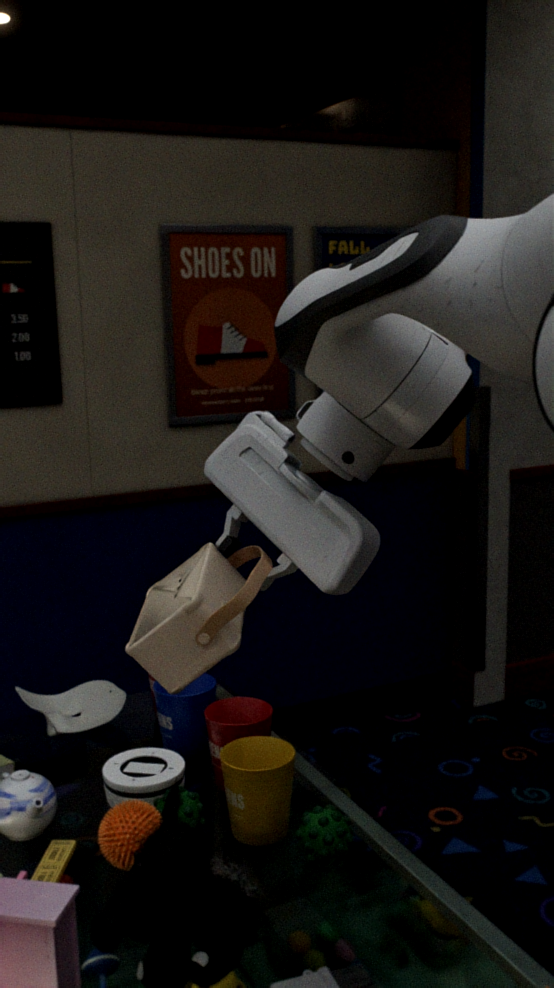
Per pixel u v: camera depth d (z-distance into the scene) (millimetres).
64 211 2911
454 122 3482
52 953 832
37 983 845
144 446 3145
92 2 4275
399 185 3400
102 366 3040
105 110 6623
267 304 3246
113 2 4283
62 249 2927
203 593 878
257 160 3154
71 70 5415
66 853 1141
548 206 550
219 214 3127
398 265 653
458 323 627
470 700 3756
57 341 2952
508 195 3429
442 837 2846
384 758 3346
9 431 2946
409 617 3724
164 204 3042
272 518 940
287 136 3173
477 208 3417
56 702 1577
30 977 845
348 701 3655
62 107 6490
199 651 875
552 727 3559
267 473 955
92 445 3068
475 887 2601
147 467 3161
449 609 3804
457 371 806
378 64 3877
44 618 3086
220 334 3190
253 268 3202
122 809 1107
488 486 3602
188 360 3155
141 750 1318
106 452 3092
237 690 3442
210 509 3279
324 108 4292
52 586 3080
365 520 923
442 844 2810
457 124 3468
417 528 3671
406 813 2984
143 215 3019
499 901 2538
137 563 3195
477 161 3390
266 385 3294
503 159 3395
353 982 867
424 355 796
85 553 3110
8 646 3049
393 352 789
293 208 3238
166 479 3197
